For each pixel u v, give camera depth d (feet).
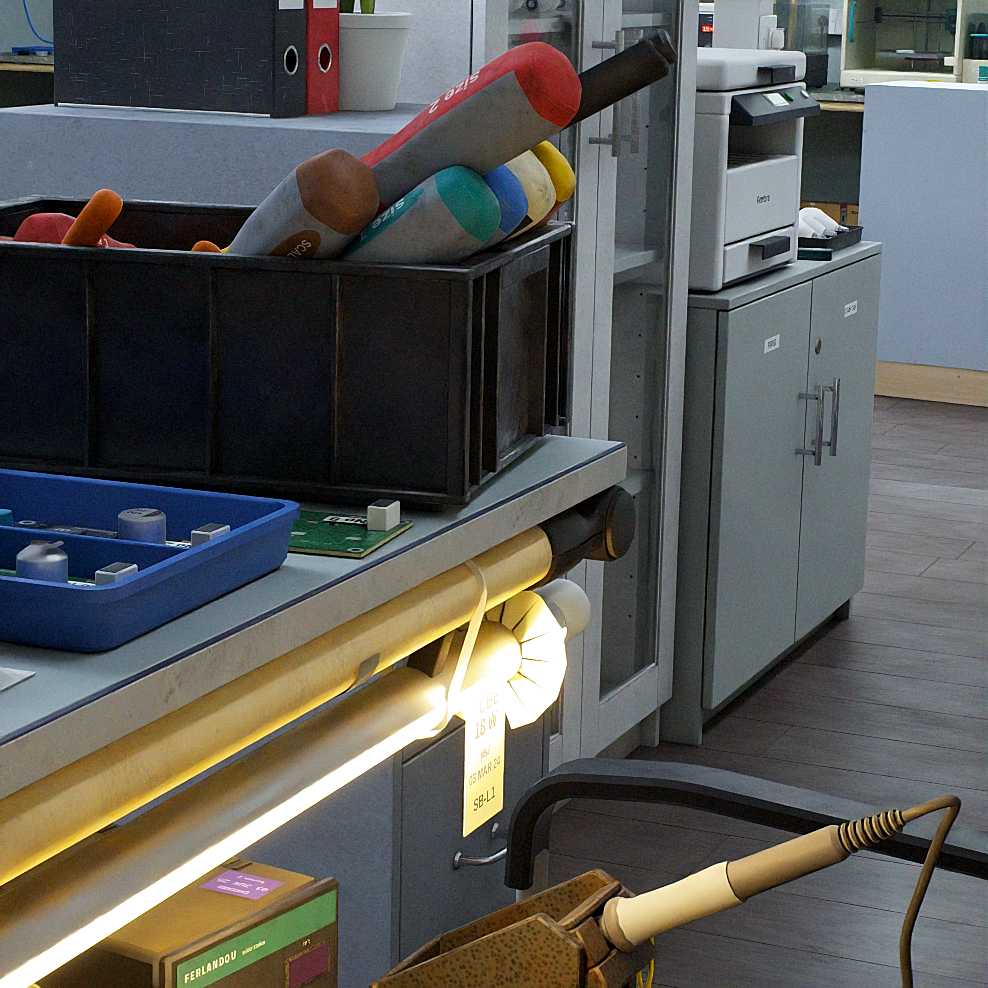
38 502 2.995
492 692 3.548
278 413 3.187
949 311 23.457
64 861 2.562
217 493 2.921
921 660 15.043
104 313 3.218
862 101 27.504
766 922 10.942
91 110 9.422
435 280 3.080
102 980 3.481
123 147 9.109
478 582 3.224
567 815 12.225
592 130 11.359
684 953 10.584
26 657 2.502
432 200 3.096
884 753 13.284
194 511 2.921
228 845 2.765
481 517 3.186
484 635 3.441
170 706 2.512
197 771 2.612
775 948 10.660
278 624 2.707
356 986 9.382
